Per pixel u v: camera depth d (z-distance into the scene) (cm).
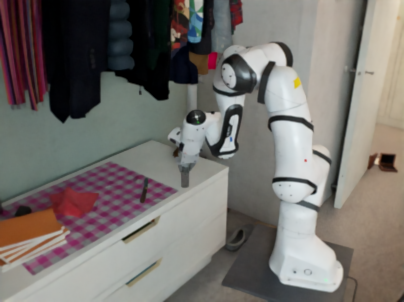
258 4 204.6
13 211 155.6
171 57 161.6
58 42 132.7
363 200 273.6
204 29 159.9
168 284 178.5
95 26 121.6
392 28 262.2
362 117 250.7
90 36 122.4
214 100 242.3
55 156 180.8
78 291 136.9
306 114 109.1
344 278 125.0
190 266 188.9
